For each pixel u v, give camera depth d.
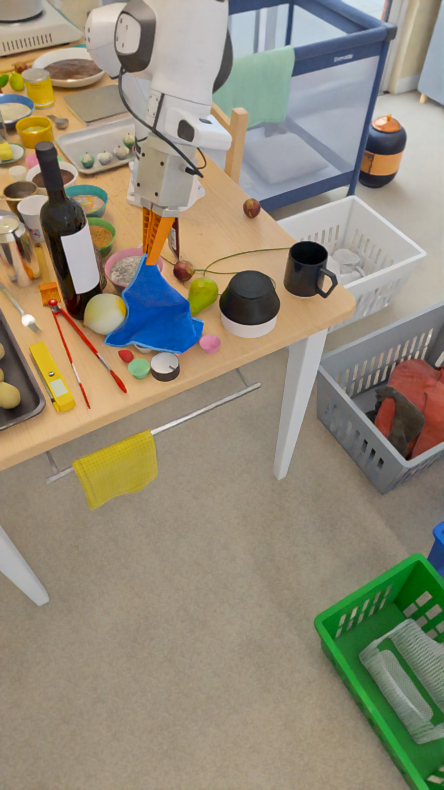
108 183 1.306
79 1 2.087
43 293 1.055
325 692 1.311
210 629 1.396
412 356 1.876
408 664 1.347
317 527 1.569
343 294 1.076
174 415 1.804
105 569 1.487
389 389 1.677
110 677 1.326
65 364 0.957
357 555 1.520
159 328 0.985
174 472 1.673
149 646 1.369
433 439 1.611
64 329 1.009
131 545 1.530
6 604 1.428
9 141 1.420
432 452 1.414
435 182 2.676
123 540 1.538
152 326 0.988
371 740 1.253
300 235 2.103
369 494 1.635
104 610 1.421
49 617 1.409
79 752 1.232
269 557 1.513
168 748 1.239
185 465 1.689
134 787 1.194
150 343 0.961
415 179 2.691
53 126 1.471
